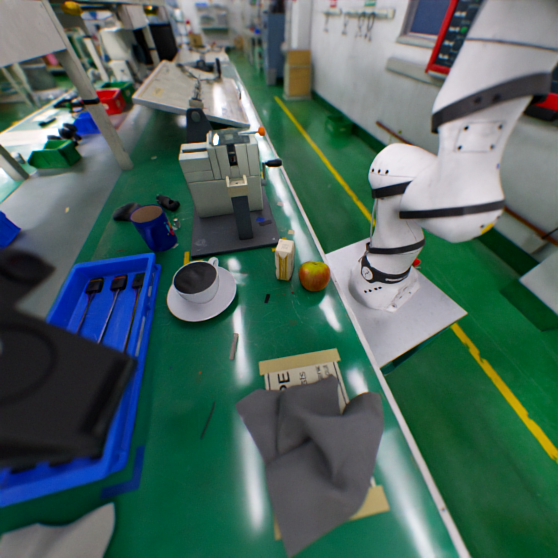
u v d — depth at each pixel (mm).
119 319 471
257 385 395
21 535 273
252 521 290
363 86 2971
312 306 500
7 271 176
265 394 374
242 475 319
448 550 275
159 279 550
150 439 346
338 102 3686
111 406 192
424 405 1064
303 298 514
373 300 617
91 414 177
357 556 272
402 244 477
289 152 2940
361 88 3020
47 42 575
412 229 484
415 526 287
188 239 646
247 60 8178
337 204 2158
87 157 1006
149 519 292
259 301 509
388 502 301
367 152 2936
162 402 378
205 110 963
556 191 1338
